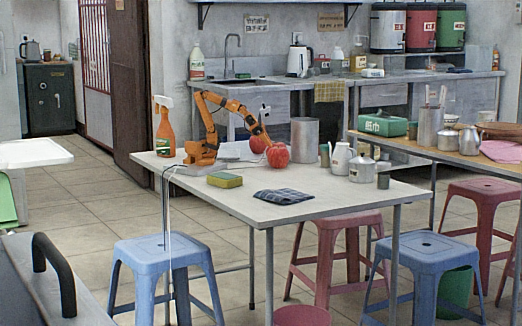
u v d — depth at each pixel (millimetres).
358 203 1884
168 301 2681
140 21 4643
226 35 4623
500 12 5163
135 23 4672
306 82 4372
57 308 448
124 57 5044
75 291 435
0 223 2289
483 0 5293
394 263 2066
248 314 2848
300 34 4900
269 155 2295
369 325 2405
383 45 5012
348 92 4493
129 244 2373
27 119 6947
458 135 2563
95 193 4774
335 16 5029
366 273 3185
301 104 4954
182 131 4597
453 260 2238
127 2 4814
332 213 1828
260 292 3072
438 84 4866
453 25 5266
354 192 1999
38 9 7106
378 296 3024
